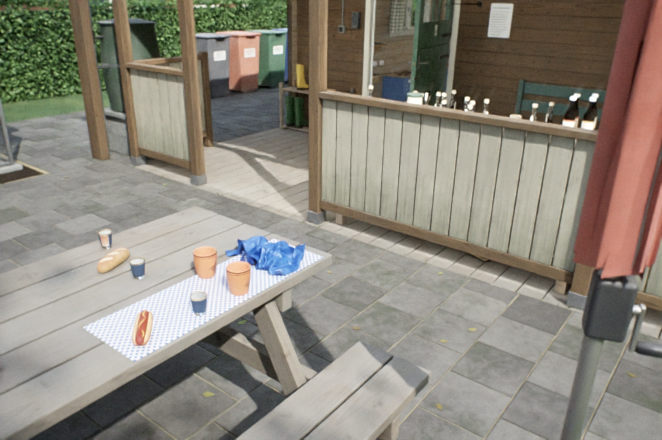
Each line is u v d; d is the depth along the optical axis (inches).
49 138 246.82
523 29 200.06
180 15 170.98
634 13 33.81
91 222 159.90
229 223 86.22
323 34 142.33
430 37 196.58
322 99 148.62
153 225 85.04
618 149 36.50
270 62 372.43
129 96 200.77
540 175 118.12
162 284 68.18
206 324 60.30
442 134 129.48
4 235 150.81
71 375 51.99
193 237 81.16
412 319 115.47
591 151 110.40
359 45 244.35
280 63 381.11
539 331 112.03
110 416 87.98
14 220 160.76
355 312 117.59
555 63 196.76
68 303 63.76
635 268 38.21
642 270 38.05
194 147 185.93
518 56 203.89
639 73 33.67
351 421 63.41
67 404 48.68
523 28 199.99
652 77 33.45
